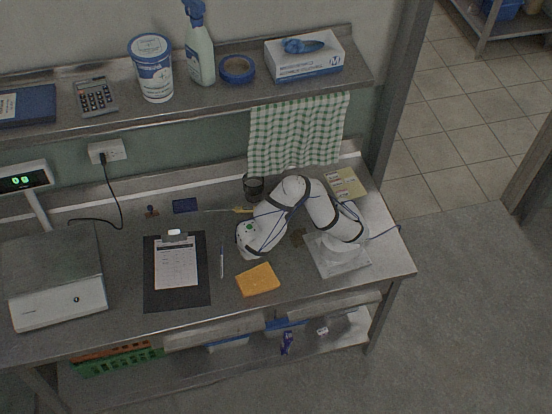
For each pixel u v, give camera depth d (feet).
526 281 9.818
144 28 5.419
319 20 5.895
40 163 5.694
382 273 6.616
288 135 6.153
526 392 8.631
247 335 7.892
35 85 5.479
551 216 10.690
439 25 14.248
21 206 6.811
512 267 9.982
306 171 7.540
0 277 6.445
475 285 9.740
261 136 6.029
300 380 8.645
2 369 5.817
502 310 9.467
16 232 6.821
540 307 9.520
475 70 13.221
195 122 6.575
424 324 9.269
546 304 9.557
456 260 10.035
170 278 6.483
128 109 5.315
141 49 4.991
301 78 5.644
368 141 7.734
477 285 9.742
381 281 6.598
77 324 6.126
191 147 6.891
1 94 5.330
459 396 8.570
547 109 12.486
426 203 10.794
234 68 5.719
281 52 5.533
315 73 5.652
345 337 8.389
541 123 12.210
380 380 8.683
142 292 6.378
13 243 6.322
